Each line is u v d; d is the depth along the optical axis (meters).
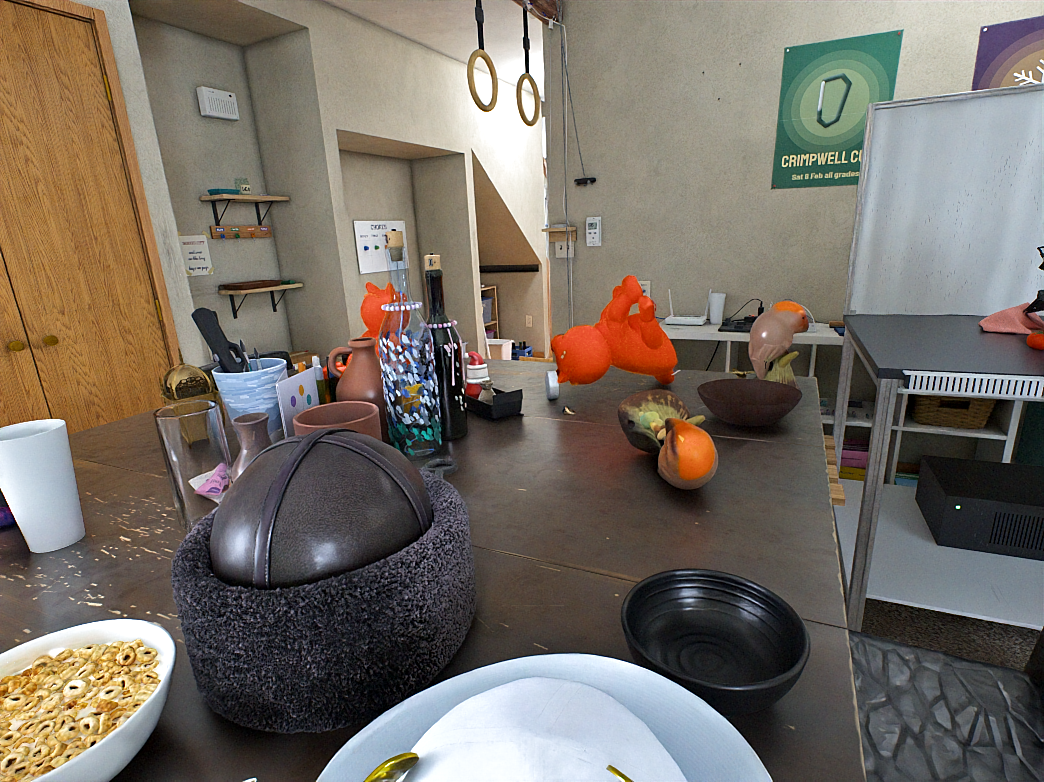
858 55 2.405
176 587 0.417
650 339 1.118
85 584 0.613
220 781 0.378
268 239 3.277
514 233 5.099
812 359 2.459
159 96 2.674
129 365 2.195
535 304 5.626
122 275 2.144
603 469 0.841
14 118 1.818
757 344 1.100
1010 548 1.715
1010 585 1.589
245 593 0.393
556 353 1.176
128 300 2.171
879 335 1.747
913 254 2.034
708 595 0.493
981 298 1.983
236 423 0.587
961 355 1.453
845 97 2.465
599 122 2.964
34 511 0.664
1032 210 1.871
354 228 3.869
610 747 0.274
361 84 3.152
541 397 1.225
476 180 4.530
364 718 0.418
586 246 3.181
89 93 1.998
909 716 0.730
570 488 0.784
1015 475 1.851
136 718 0.359
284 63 2.928
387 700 0.417
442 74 3.802
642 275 3.083
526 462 0.881
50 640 0.437
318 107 2.908
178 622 0.542
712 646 0.461
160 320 2.285
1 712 0.385
